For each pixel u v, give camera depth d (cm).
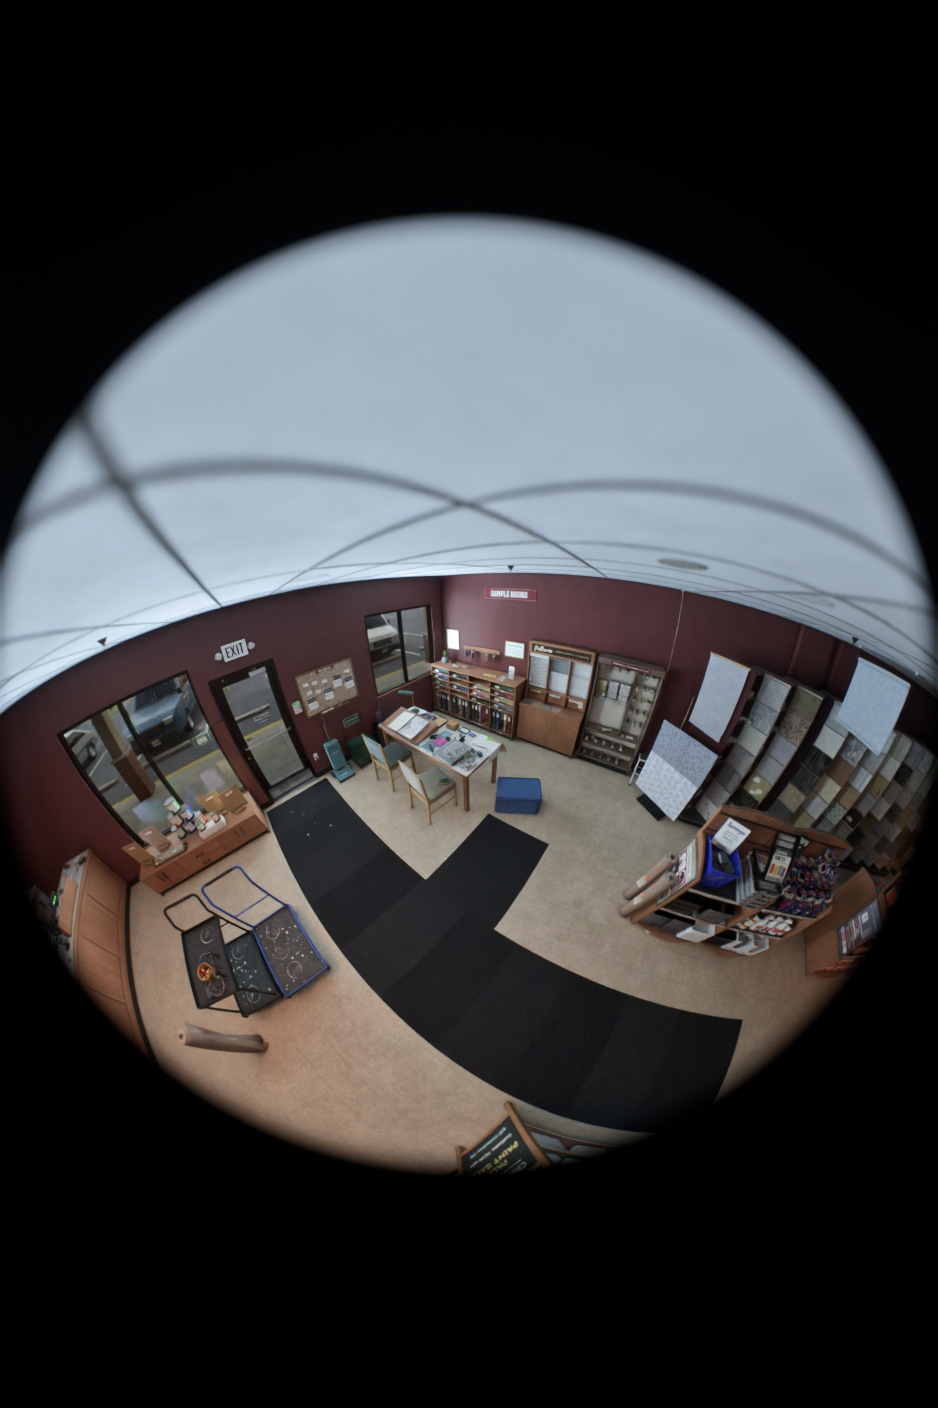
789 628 122.8
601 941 130.8
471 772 270.1
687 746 210.2
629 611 273.1
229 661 210.0
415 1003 95.3
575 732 359.5
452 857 239.2
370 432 16.1
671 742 234.3
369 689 401.9
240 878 167.8
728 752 184.8
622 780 322.5
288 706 290.4
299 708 303.1
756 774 156.2
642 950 109.1
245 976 68.6
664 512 31.0
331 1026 62.2
